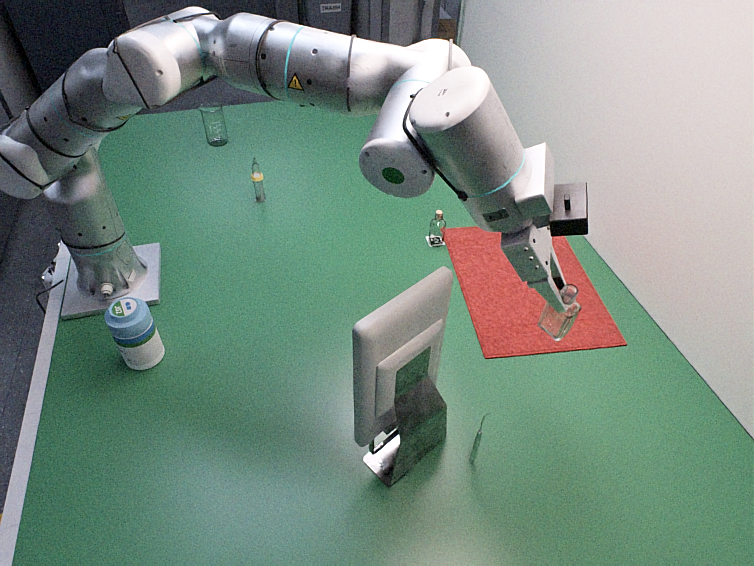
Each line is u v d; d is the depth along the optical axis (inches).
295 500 37.62
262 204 61.35
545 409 42.94
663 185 45.73
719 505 37.75
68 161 38.16
